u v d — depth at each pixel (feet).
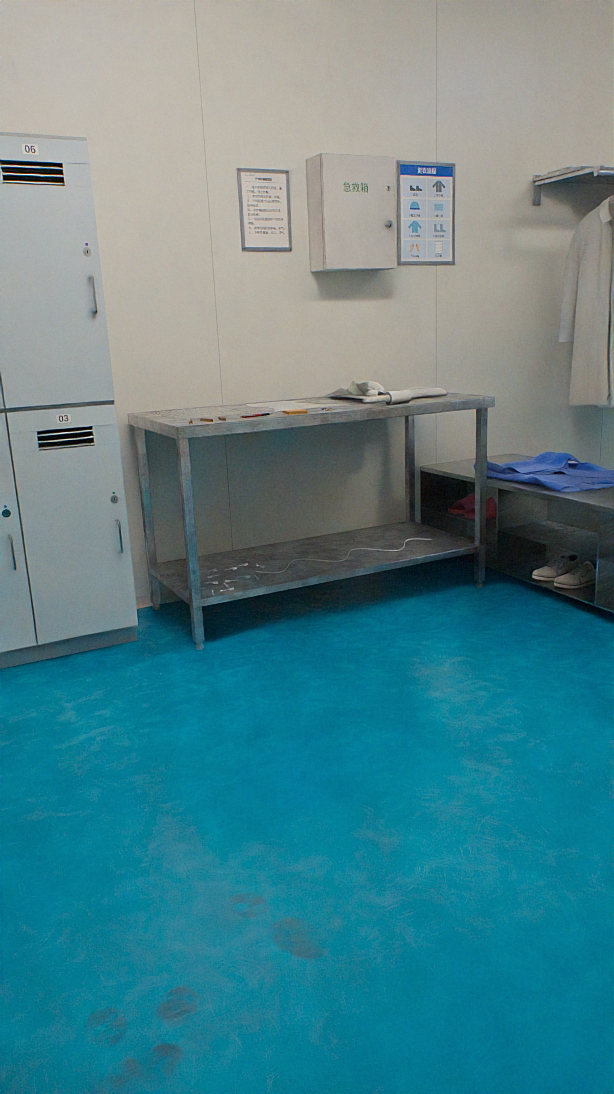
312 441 12.829
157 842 6.478
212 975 5.132
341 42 11.683
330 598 12.039
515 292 13.980
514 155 13.385
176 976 5.137
